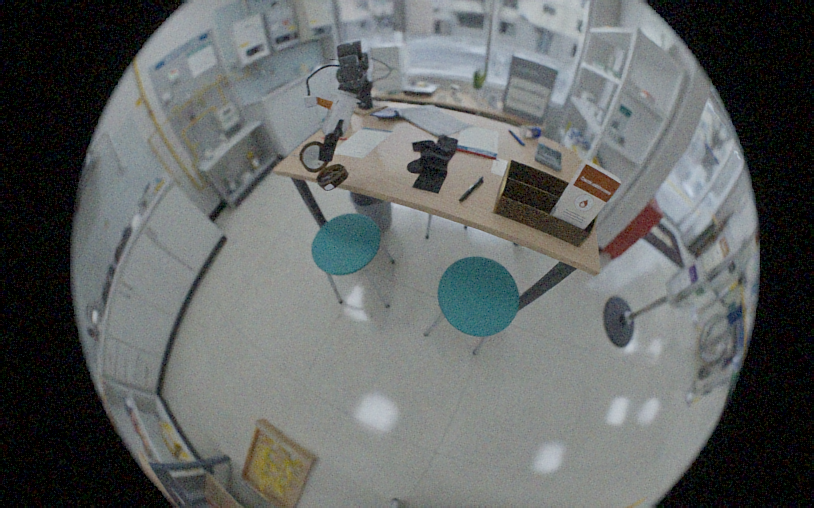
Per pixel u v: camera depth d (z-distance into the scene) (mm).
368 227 866
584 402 792
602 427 668
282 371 955
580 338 996
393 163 612
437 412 870
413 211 1492
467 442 777
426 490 634
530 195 458
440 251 1324
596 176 299
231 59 811
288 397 881
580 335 1005
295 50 1401
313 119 1922
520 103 1416
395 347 1044
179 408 637
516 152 652
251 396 851
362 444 779
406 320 1115
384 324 1106
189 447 438
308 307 1153
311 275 1258
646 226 843
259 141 1670
